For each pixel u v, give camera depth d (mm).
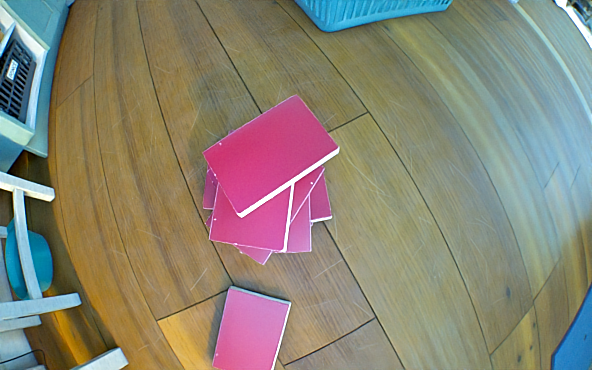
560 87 524
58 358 340
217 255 424
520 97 500
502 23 589
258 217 344
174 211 445
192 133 482
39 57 461
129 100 512
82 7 686
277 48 529
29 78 409
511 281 385
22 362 248
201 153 471
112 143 485
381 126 476
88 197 455
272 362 361
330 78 505
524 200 429
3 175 272
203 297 406
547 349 307
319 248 424
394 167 456
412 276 406
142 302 401
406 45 531
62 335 364
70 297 366
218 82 510
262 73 512
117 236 433
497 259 401
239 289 401
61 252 422
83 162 477
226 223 342
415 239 422
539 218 415
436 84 502
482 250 409
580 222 396
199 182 457
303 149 350
